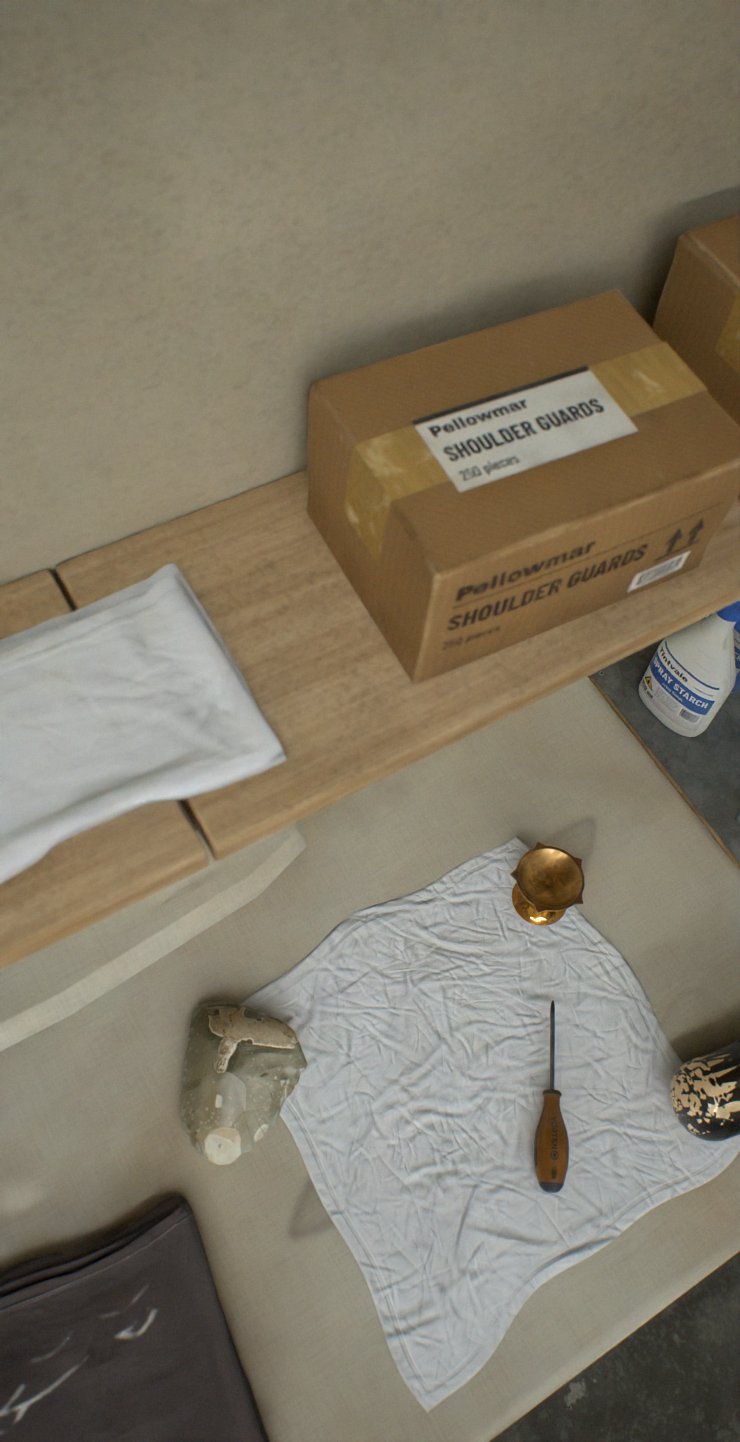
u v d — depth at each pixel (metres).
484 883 1.253
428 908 1.232
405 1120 1.116
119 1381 0.955
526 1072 1.152
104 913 0.651
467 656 0.734
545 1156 1.083
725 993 1.215
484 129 0.664
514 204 0.727
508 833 1.288
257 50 0.548
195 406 0.715
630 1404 1.780
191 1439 0.942
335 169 0.629
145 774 0.674
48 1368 0.953
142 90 0.533
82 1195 1.056
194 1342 0.979
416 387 0.705
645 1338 1.829
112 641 0.719
